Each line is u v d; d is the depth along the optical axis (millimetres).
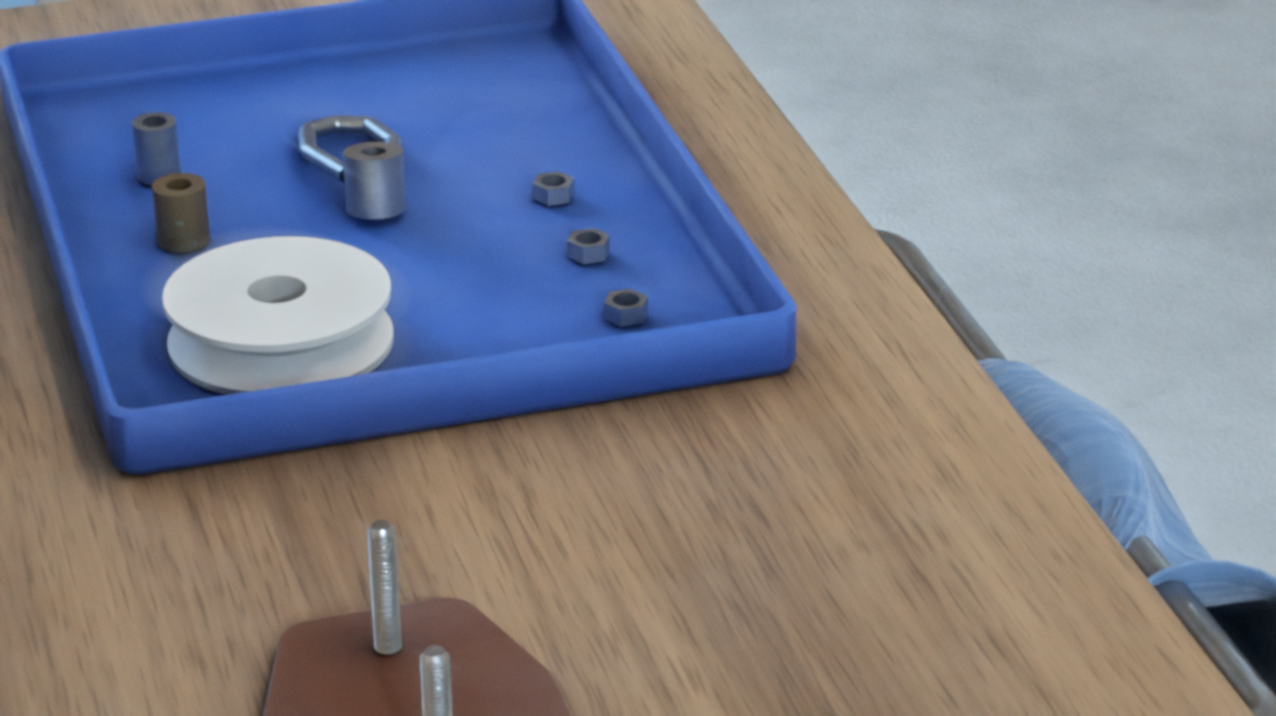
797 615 719
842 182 2861
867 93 3019
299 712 681
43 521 755
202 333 793
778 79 3047
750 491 764
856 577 732
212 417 769
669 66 970
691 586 729
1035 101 3000
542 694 686
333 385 774
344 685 689
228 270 821
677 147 882
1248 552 2343
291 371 798
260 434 774
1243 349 2598
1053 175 2869
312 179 901
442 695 648
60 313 842
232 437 773
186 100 946
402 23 975
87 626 718
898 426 789
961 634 712
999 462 774
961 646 708
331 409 777
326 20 967
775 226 880
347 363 803
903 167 2885
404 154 914
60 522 755
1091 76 3046
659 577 733
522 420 793
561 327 827
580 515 755
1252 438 2480
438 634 705
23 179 909
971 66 3068
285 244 833
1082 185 2851
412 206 886
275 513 757
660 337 794
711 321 798
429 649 646
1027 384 884
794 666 702
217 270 821
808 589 728
